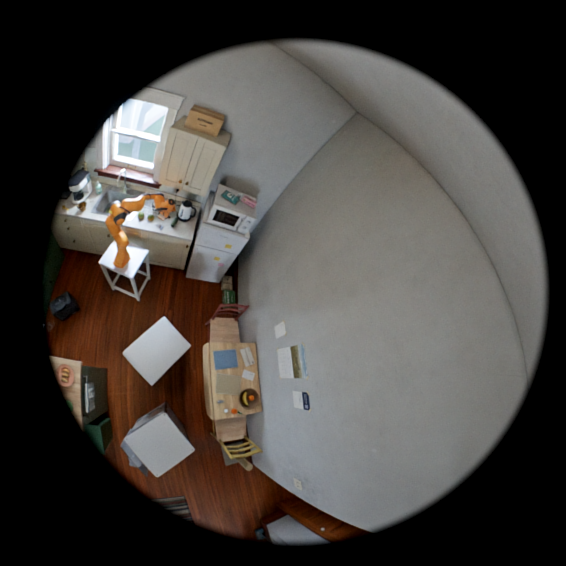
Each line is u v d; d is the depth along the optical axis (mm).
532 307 242
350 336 1079
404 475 584
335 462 938
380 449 745
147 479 1045
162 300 2149
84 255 1517
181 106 929
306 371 1332
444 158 408
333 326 1200
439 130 291
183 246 1949
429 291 743
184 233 1798
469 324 572
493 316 490
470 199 419
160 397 1666
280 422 1485
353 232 1169
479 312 543
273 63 764
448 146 316
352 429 920
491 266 513
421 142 500
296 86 980
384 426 775
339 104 1148
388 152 968
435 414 595
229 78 824
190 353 2140
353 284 1120
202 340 2316
